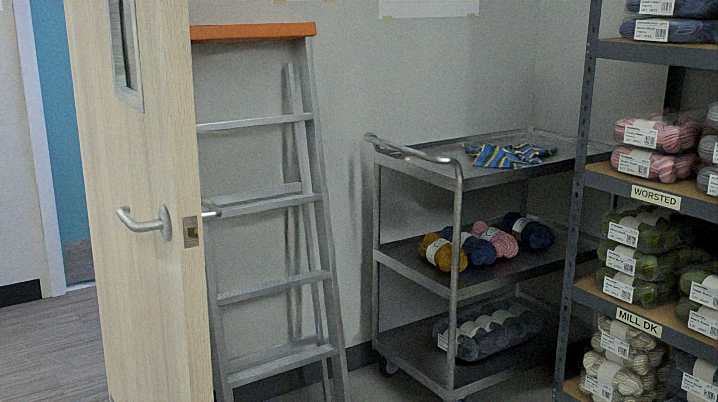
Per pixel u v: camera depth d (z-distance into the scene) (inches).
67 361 107.19
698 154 78.66
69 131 126.74
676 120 78.91
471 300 115.98
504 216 103.97
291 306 96.10
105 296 75.70
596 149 98.02
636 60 74.78
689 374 75.96
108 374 82.09
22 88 118.10
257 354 84.85
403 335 103.16
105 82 59.43
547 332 104.23
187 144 45.72
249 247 90.13
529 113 112.54
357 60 92.12
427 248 92.87
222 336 82.09
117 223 64.08
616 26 97.26
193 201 46.94
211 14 79.79
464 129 105.63
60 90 124.19
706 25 72.53
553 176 111.17
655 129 76.67
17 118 118.82
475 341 97.74
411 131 100.09
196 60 80.16
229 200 81.73
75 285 133.79
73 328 117.45
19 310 123.83
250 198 83.15
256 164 87.72
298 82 88.11
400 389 100.13
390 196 100.93
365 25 91.46
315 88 83.84
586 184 82.97
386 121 97.20
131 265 61.54
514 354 97.98
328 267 86.86
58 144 126.26
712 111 69.64
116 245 66.07
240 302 91.44
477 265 93.17
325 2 87.41
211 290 78.23
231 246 88.65
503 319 102.04
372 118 95.77
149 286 56.71
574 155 94.51
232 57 82.46
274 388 97.79
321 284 98.01
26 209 123.24
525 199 111.11
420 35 96.75
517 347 99.88
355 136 94.95
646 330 79.11
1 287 124.03
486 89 106.08
